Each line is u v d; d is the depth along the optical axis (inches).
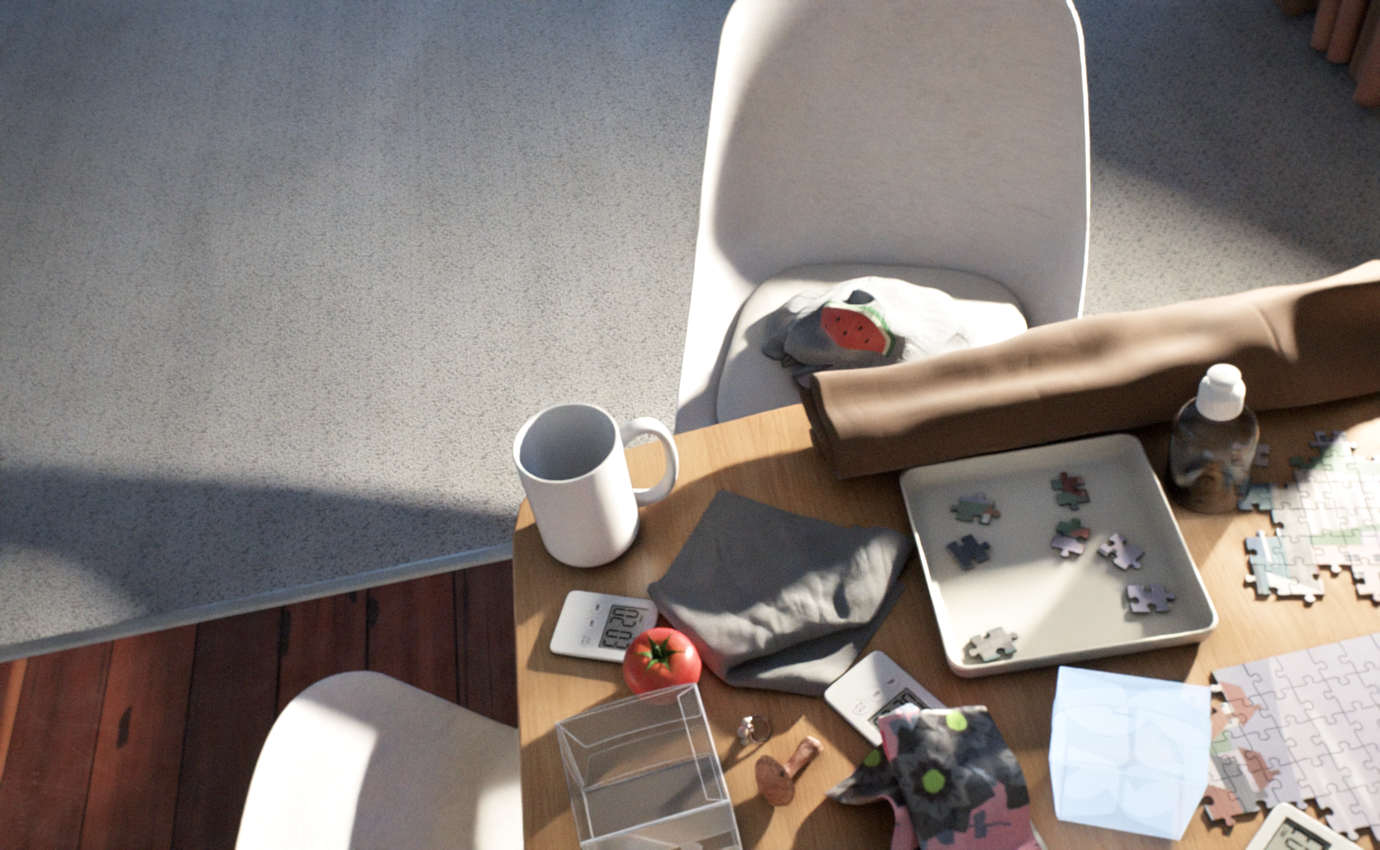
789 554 43.50
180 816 74.29
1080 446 44.40
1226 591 40.77
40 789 76.71
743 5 64.41
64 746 78.44
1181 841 35.90
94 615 84.70
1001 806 35.71
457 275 101.96
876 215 69.23
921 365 45.68
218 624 82.86
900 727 36.10
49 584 86.95
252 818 36.98
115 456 94.01
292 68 125.25
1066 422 43.84
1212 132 100.86
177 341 101.36
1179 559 41.33
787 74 66.30
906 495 43.80
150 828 74.05
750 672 40.82
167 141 119.92
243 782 75.17
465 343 96.77
